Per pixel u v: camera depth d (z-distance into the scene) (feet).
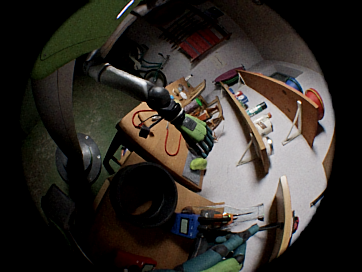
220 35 3.381
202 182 1.828
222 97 4.142
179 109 0.890
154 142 1.438
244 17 1.318
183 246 0.578
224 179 1.566
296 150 0.694
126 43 4.698
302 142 0.620
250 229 0.183
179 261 0.409
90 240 0.174
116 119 3.772
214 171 1.879
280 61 1.816
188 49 3.848
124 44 4.756
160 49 4.886
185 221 0.510
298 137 0.729
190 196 1.019
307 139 0.505
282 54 1.348
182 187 1.004
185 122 0.935
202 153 0.984
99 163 2.497
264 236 0.338
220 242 0.245
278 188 0.509
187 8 2.370
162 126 1.713
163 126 1.732
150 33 4.102
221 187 1.489
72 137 0.922
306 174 0.352
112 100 3.924
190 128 0.929
